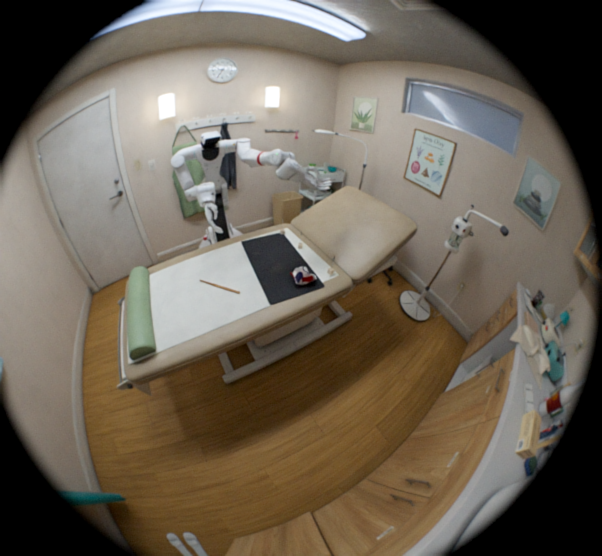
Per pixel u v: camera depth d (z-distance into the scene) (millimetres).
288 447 887
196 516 428
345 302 1730
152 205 1551
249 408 1059
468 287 1287
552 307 384
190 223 1957
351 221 1165
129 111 770
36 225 532
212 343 679
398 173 1572
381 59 833
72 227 1012
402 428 921
